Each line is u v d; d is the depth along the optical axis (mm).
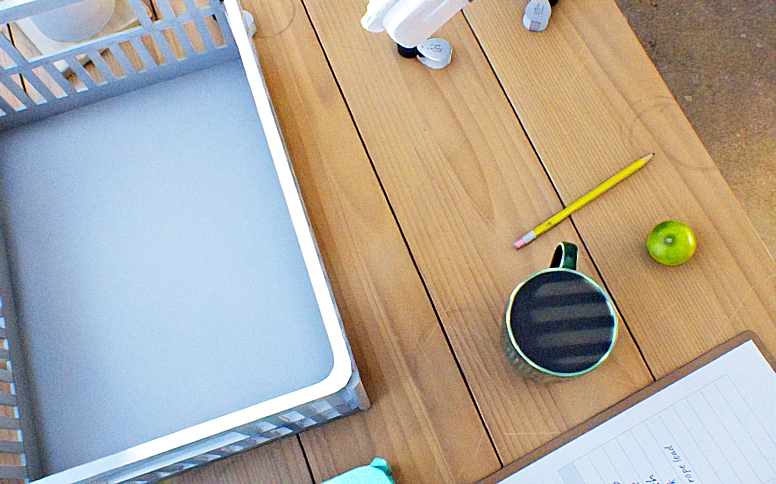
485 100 724
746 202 1522
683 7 1691
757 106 1596
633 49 737
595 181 690
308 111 728
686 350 632
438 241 675
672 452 601
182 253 676
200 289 663
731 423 607
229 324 651
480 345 641
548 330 551
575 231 674
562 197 685
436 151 707
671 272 657
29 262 679
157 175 704
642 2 1700
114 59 758
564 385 626
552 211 681
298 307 654
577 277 564
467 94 727
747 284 650
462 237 676
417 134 714
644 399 617
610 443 605
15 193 704
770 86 1612
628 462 599
